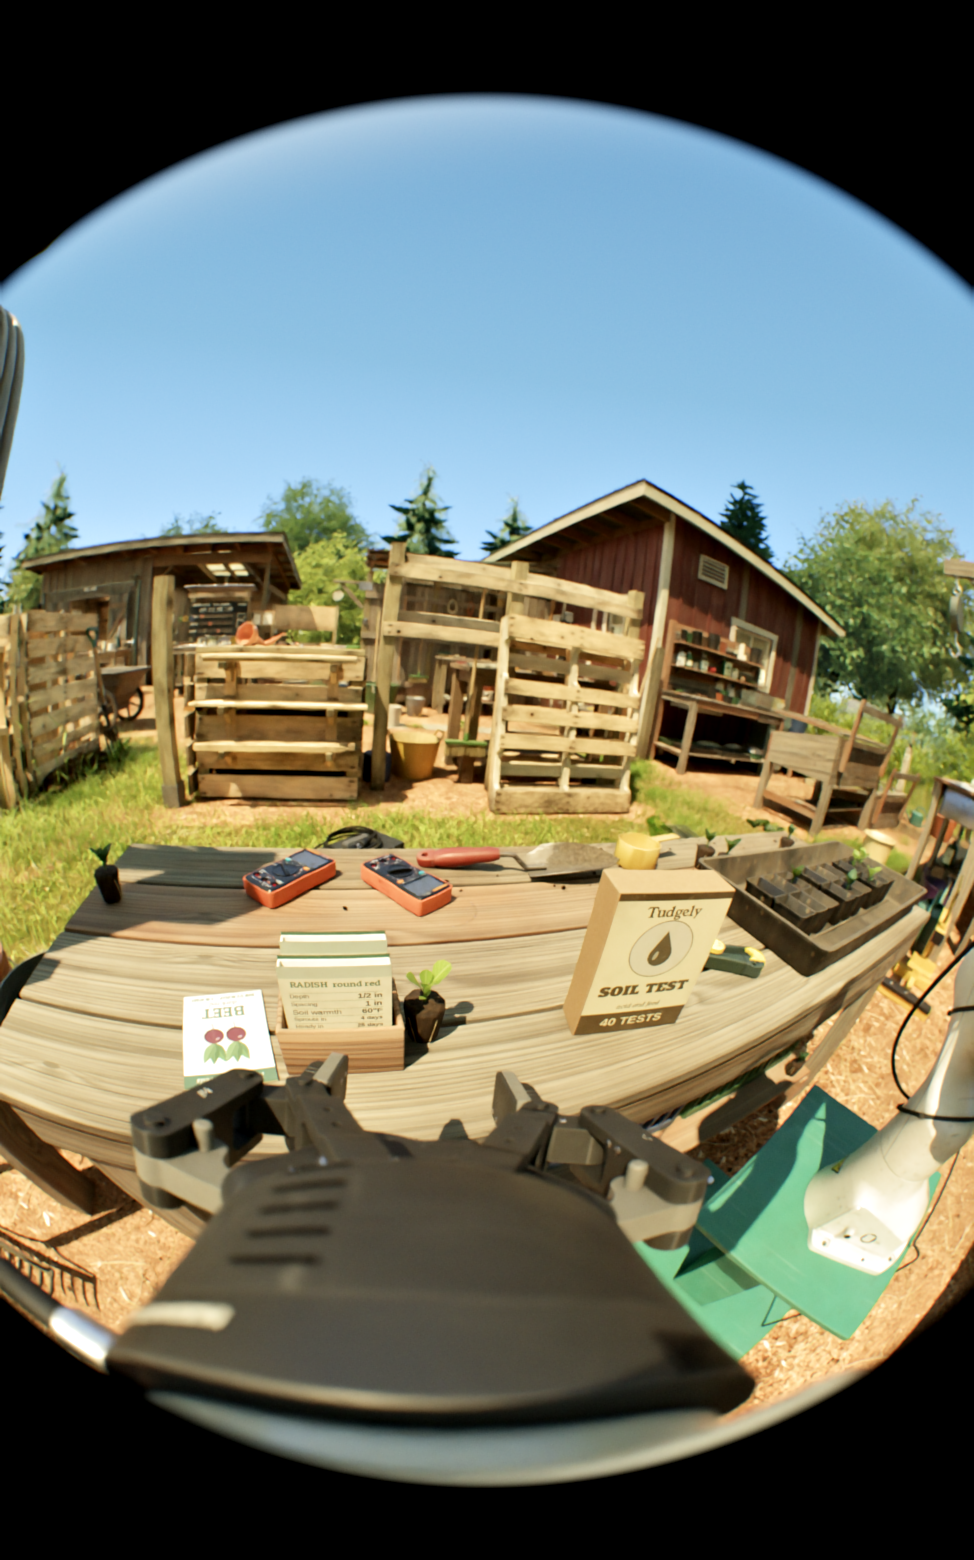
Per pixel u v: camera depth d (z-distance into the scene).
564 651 2.889
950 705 8.216
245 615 6.349
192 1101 0.075
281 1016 0.283
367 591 6.044
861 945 0.516
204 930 0.433
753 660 4.960
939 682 11.567
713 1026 0.383
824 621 5.082
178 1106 0.069
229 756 2.169
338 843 1.400
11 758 1.641
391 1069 0.311
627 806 2.972
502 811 2.682
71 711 2.253
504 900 0.610
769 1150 0.355
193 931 0.426
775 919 0.505
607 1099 0.300
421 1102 0.286
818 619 5.524
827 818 3.458
